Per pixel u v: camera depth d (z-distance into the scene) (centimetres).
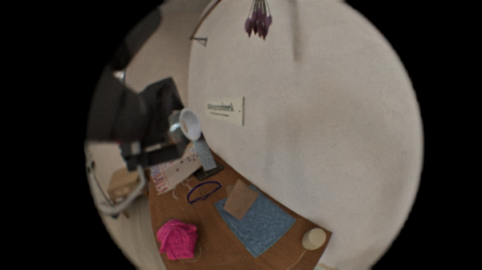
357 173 16.4
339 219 20.2
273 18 16.9
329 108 19.1
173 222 19.8
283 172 33.9
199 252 16.4
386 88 6.2
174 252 12.4
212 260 15.1
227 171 55.4
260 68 29.1
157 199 29.2
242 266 14.8
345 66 12.4
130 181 51.9
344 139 18.1
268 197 40.3
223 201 36.5
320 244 15.6
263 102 32.6
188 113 18.6
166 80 9.5
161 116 8.5
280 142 32.0
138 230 37.0
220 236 23.3
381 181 10.7
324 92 18.7
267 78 28.7
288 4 9.7
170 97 9.9
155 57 57.5
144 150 8.5
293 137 28.3
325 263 21.8
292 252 18.3
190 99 107.1
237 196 37.1
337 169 20.5
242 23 25.6
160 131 8.7
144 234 38.9
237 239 23.2
